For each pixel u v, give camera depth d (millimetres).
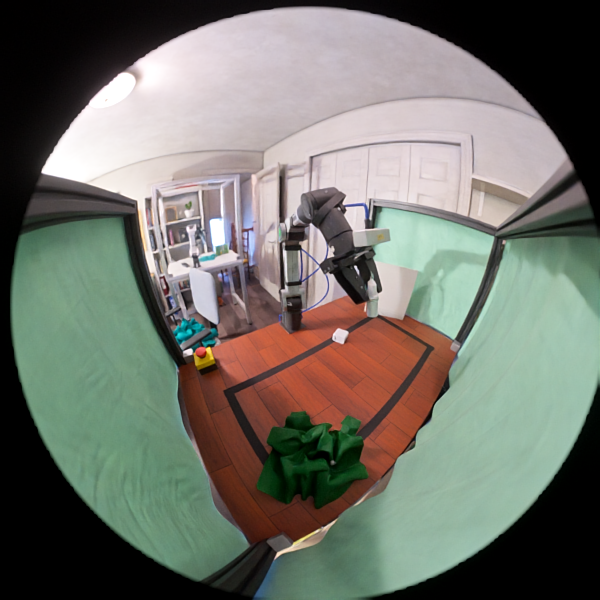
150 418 188
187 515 85
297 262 640
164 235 1545
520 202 332
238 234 1615
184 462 199
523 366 84
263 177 2048
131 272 310
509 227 175
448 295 684
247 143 1659
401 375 546
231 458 299
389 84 414
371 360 614
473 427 128
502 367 151
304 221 397
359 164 1155
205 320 2235
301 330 758
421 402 441
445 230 593
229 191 4863
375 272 338
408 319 851
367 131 910
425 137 627
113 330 191
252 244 5448
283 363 595
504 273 298
